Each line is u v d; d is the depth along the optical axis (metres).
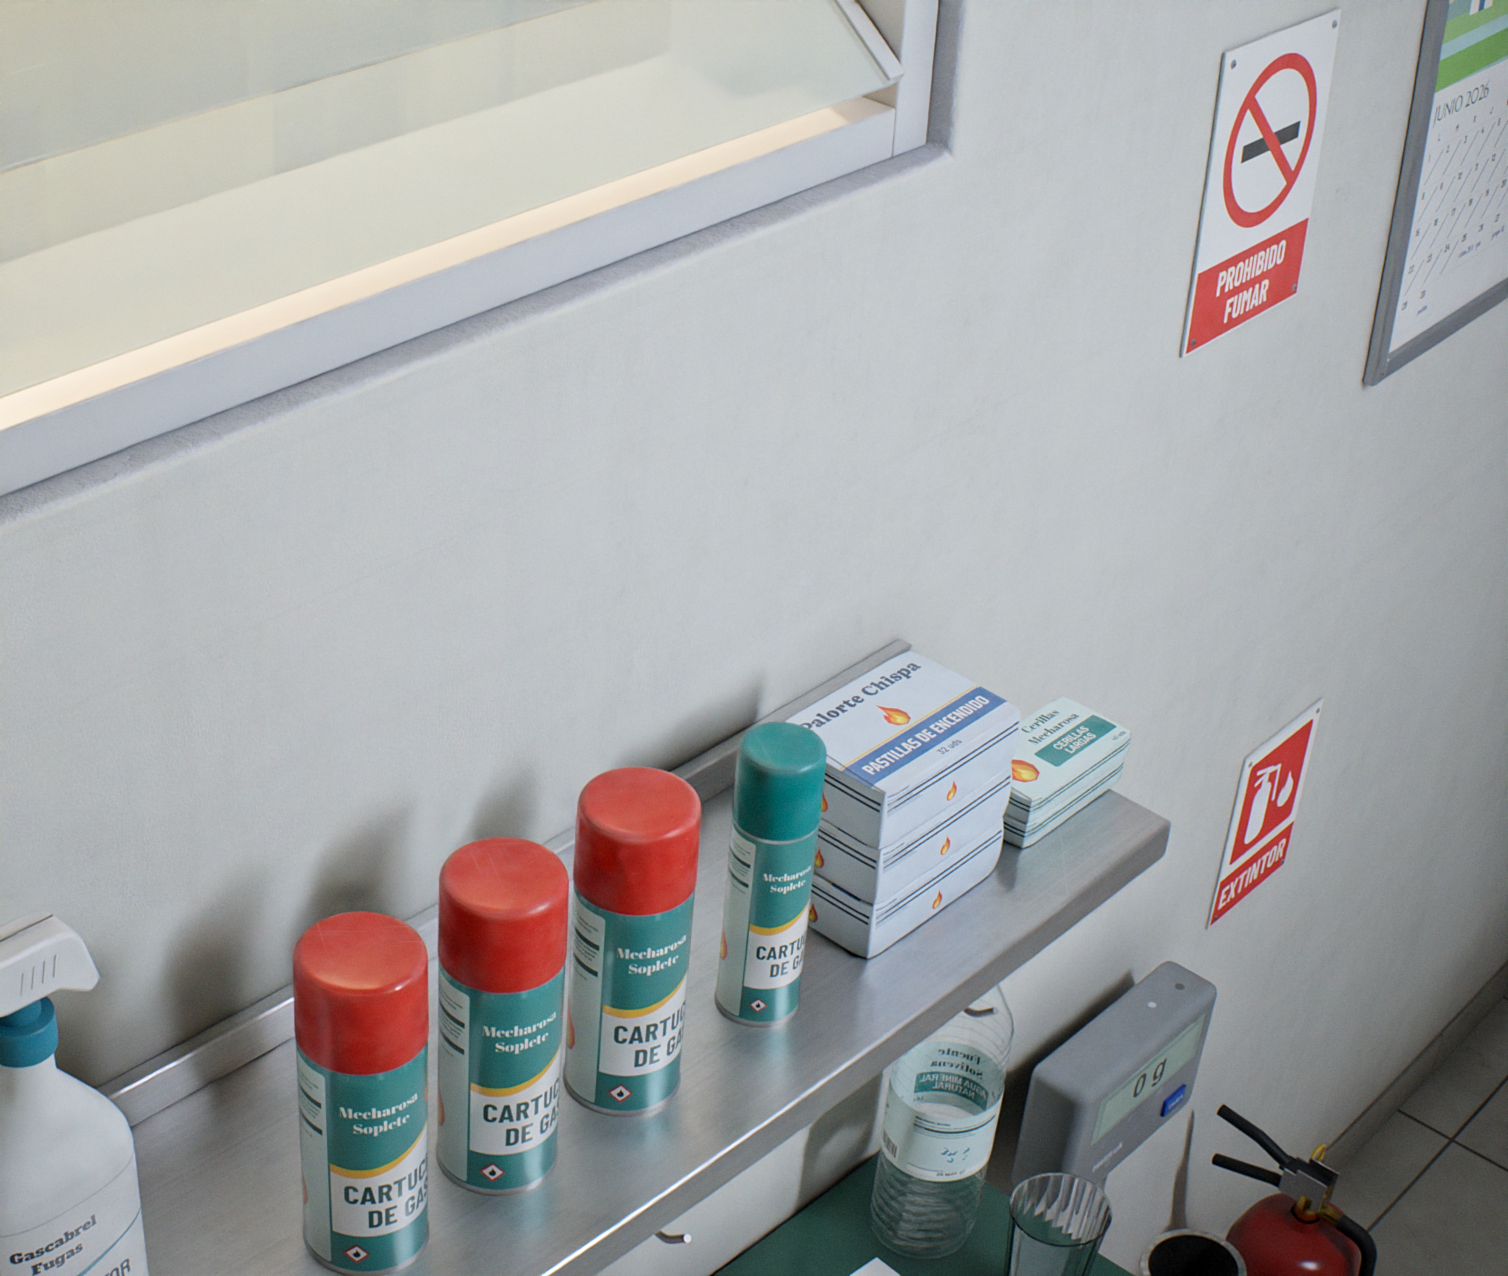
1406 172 2.027
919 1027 1.390
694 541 1.478
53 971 1.031
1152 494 1.895
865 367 1.543
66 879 1.204
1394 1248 2.905
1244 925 2.408
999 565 1.757
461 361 1.276
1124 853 1.518
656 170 1.402
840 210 1.465
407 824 1.380
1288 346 1.984
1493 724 2.801
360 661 1.303
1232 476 1.992
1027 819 1.512
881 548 1.632
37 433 1.121
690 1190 1.269
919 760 1.398
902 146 1.523
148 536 1.164
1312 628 2.244
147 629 1.185
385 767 1.348
